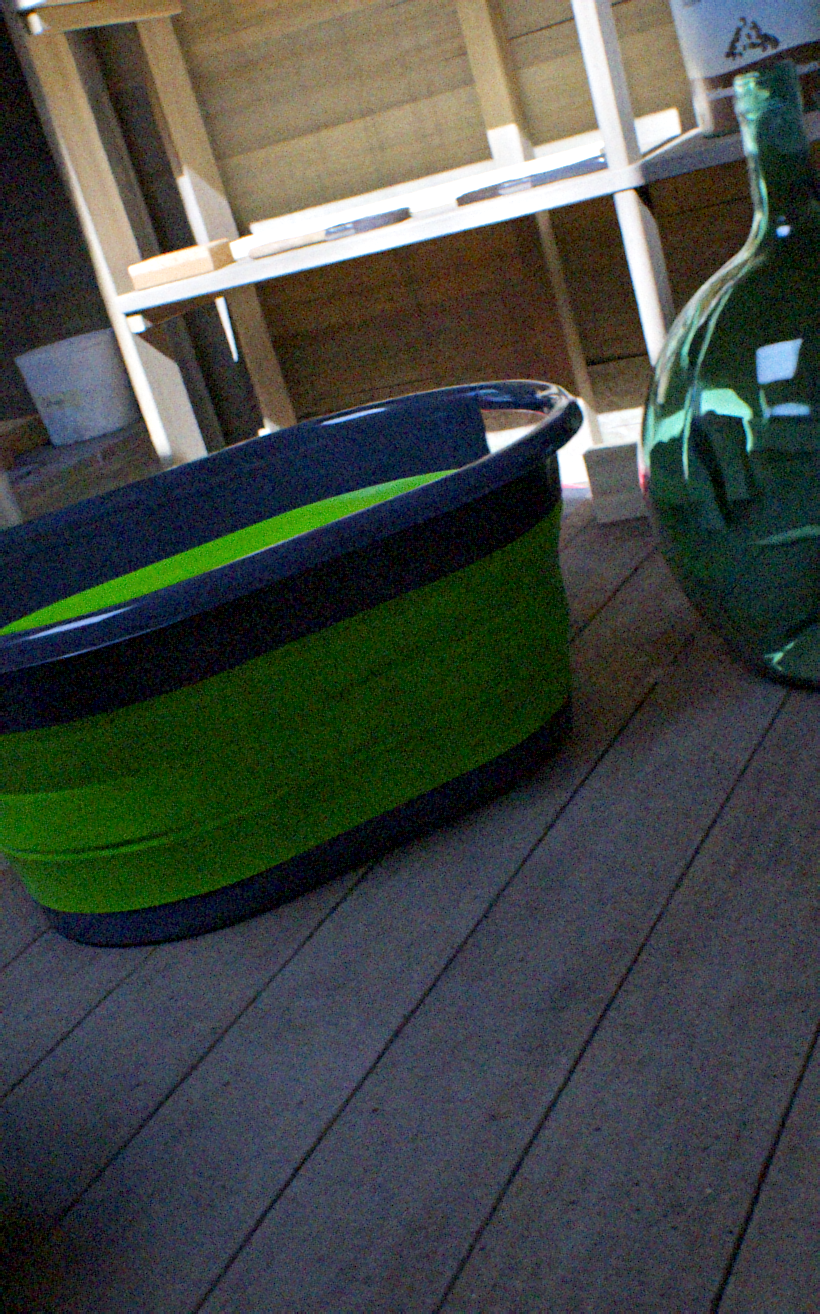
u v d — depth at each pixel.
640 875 1.010
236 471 1.373
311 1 1.922
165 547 1.347
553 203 1.547
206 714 1.020
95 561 1.323
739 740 1.157
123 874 1.069
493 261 1.959
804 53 1.458
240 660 1.013
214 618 0.992
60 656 0.949
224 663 1.008
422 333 2.047
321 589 1.025
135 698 0.995
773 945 0.894
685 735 1.191
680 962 0.903
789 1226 0.690
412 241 1.632
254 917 1.104
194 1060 0.949
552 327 1.919
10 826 1.080
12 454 2.026
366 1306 0.714
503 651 1.135
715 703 1.232
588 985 0.907
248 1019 0.976
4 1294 0.795
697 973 0.888
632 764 1.169
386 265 2.027
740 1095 0.779
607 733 1.234
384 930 1.034
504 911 1.014
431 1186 0.779
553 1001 0.901
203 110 2.051
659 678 1.309
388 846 1.136
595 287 1.915
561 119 1.845
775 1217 0.697
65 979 1.096
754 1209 0.706
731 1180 0.725
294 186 2.039
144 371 1.872
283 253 1.748
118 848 1.056
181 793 1.040
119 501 1.331
